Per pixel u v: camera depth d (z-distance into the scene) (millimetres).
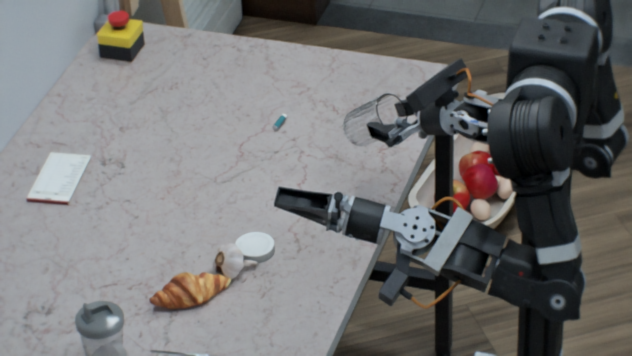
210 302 2857
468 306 3918
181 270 2925
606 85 2654
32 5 3251
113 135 3248
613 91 2674
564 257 2389
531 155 2343
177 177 3135
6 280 2923
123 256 2961
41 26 3301
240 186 3106
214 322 2817
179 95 3346
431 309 3915
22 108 3276
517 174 2373
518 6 4935
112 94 3358
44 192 3105
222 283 2869
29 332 2815
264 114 3283
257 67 3413
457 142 4325
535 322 2733
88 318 2665
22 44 3236
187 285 2831
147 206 3070
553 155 2332
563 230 2386
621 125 2707
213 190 3100
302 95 3329
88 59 3461
